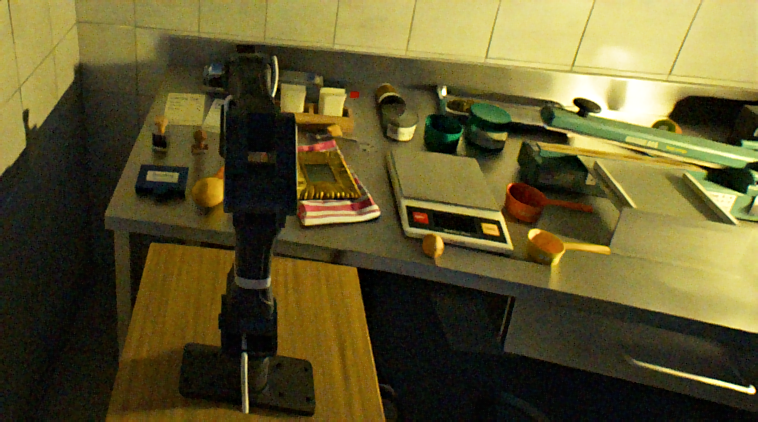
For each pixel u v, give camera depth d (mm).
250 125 732
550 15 1520
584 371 1639
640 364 1078
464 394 1576
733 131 1448
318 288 1031
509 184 1232
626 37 1515
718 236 1104
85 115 1901
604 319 1098
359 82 1664
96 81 1838
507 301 1148
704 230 1103
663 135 1223
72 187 1859
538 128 1468
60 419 1705
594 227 1198
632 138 1221
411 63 1613
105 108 1877
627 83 1542
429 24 1580
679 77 1537
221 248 1741
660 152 1235
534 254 1112
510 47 1571
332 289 1030
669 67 1530
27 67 1442
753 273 1129
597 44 1533
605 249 1105
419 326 1733
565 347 1138
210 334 949
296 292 1022
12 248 1466
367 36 1623
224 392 863
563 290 1060
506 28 1551
